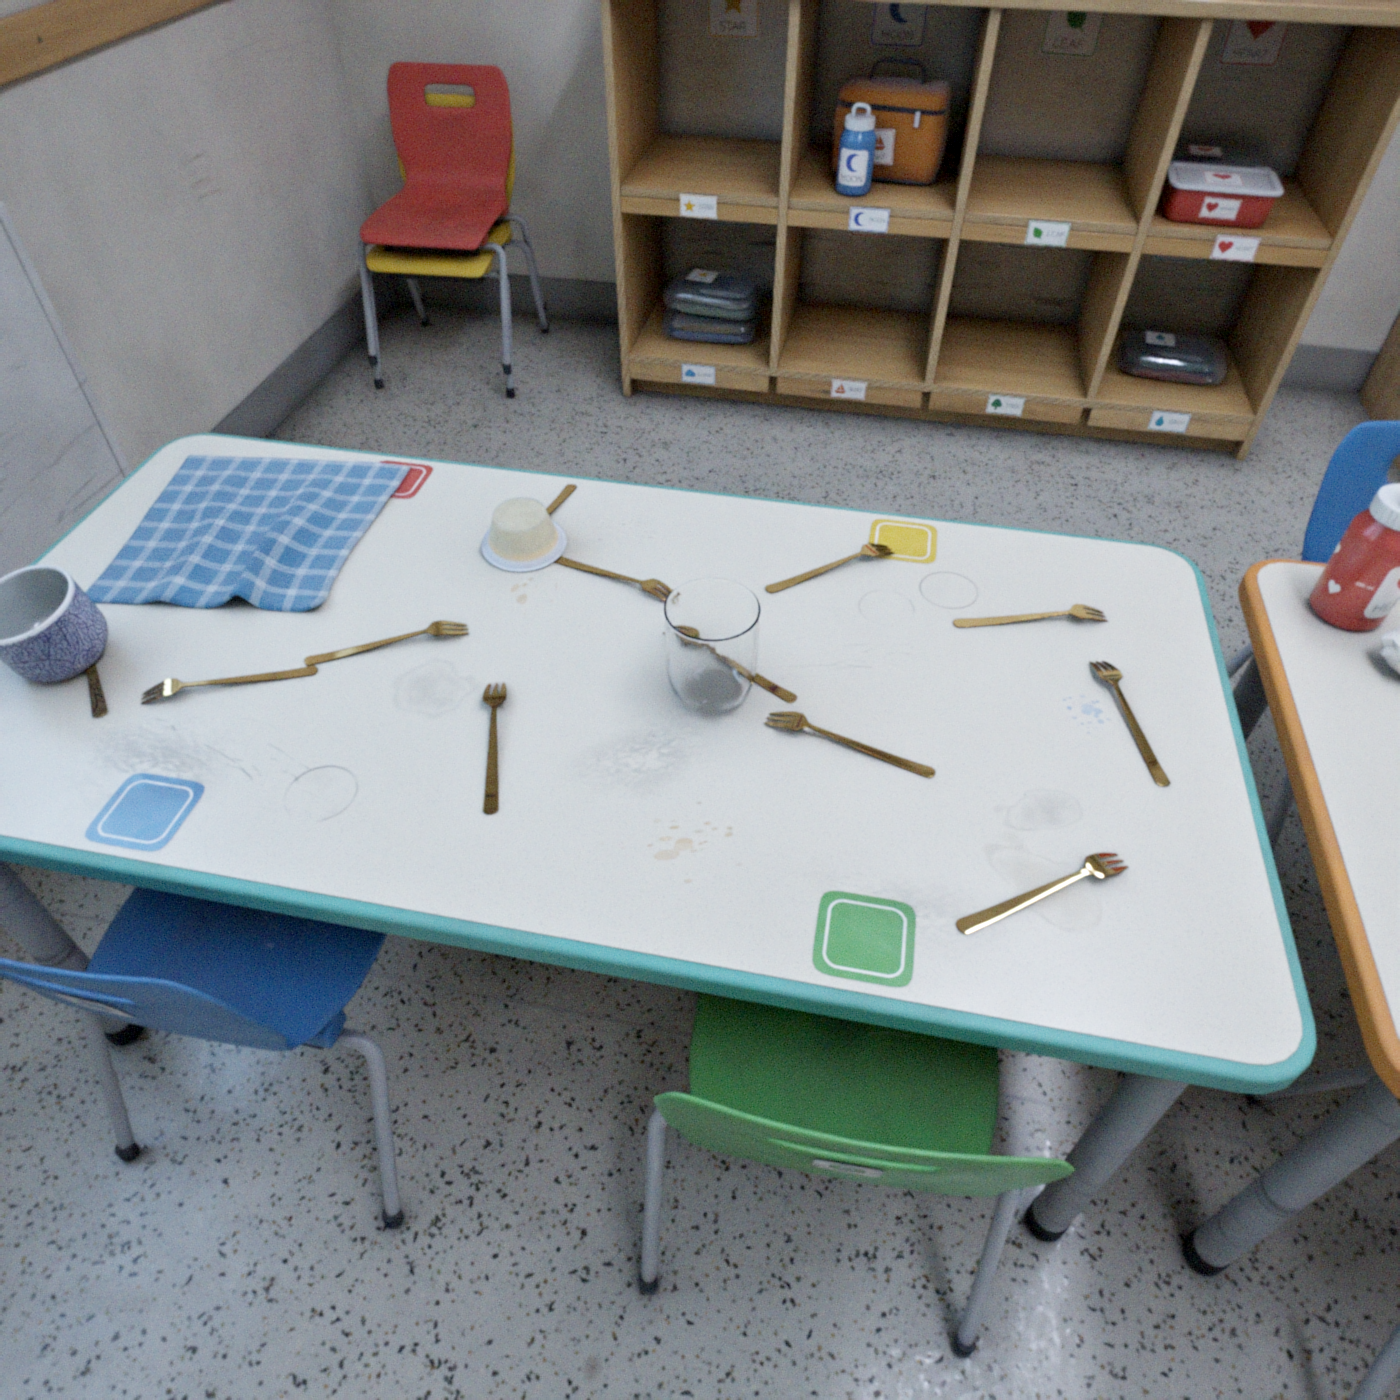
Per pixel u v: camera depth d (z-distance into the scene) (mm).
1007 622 957
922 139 1886
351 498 1101
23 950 1264
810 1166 729
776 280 2014
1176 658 927
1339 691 898
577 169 2294
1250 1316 984
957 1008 679
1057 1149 1097
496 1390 939
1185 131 1992
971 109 1794
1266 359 2000
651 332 2270
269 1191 1062
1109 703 886
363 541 1050
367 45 2196
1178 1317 984
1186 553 1862
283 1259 1016
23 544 1416
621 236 2013
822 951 709
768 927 723
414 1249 1024
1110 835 783
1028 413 2107
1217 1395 939
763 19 2000
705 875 755
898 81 1884
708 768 830
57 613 849
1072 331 2283
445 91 2231
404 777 822
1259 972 699
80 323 1613
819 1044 888
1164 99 1762
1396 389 2118
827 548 1045
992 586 1001
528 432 2156
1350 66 1804
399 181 2395
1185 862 765
